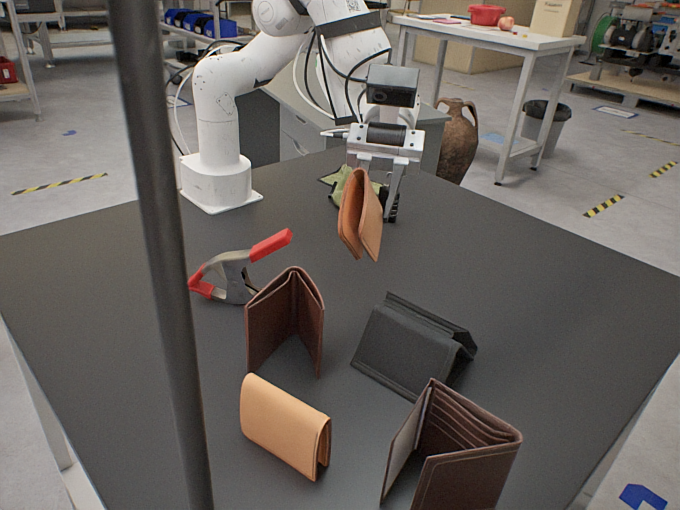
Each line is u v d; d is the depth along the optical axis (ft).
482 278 2.796
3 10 11.228
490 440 1.510
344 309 2.482
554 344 2.353
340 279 2.703
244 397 1.700
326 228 3.178
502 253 3.044
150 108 0.650
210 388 1.997
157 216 0.732
